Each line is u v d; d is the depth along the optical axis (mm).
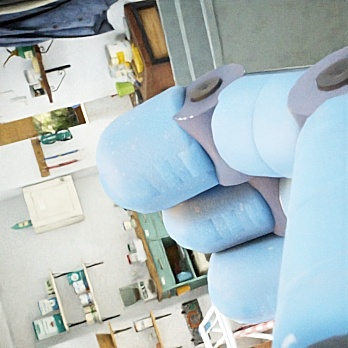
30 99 3659
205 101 85
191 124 84
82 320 6277
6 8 2636
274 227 101
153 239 6107
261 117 76
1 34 2780
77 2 2806
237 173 88
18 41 2837
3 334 5918
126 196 90
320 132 62
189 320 6150
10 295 6254
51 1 2710
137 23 3111
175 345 6096
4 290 6260
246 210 98
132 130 89
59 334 6211
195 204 99
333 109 64
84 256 6457
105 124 6639
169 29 2130
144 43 3086
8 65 3279
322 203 54
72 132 6566
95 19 2845
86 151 6528
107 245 6520
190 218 99
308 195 57
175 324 6153
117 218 6612
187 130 86
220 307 106
